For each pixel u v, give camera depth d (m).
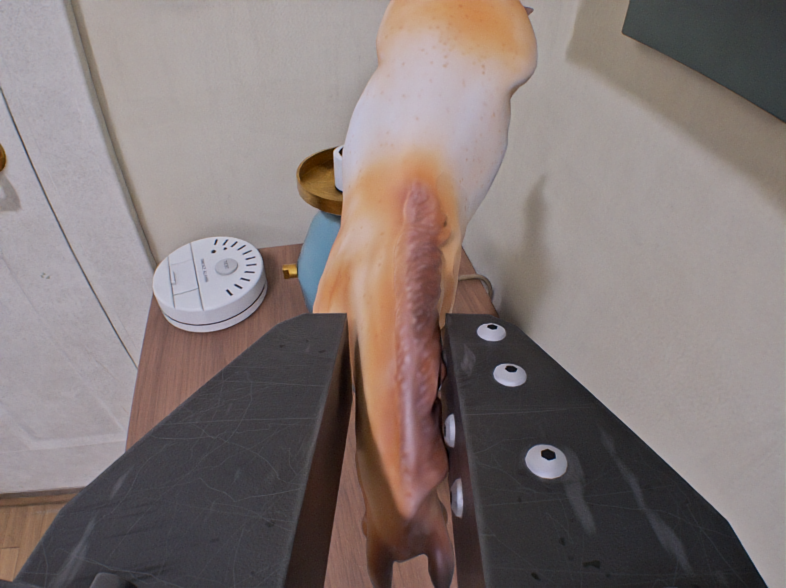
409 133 0.118
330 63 0.507
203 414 0.071
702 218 0.254
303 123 0.552
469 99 0.119
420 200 0.112
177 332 0.477
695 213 0.259
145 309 0.681
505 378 0.078
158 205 0.581
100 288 0.649
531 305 0.497
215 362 0.452
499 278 0.572
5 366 0.712
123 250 0.597
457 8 0.114
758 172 0.209
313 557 0.061
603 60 0.316
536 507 0.055
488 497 0.056
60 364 0.749
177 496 0.056
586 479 0.058
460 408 0.072
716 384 0.258
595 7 0.309
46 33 0.382
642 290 0.319
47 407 0.816
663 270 0.295
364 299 0.106
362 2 0.464
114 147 0.508
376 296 0.103
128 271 0.623
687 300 0.276
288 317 0.501
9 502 1.022
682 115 0.254
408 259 0.101
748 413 0.234
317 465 0.066
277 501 0.056
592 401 0.073
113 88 0.459
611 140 0.327
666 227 0.286
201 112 0.510
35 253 0.575
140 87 0.468
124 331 0.722
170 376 0.436
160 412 0.406
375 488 0.088
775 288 0.209
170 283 0.478
